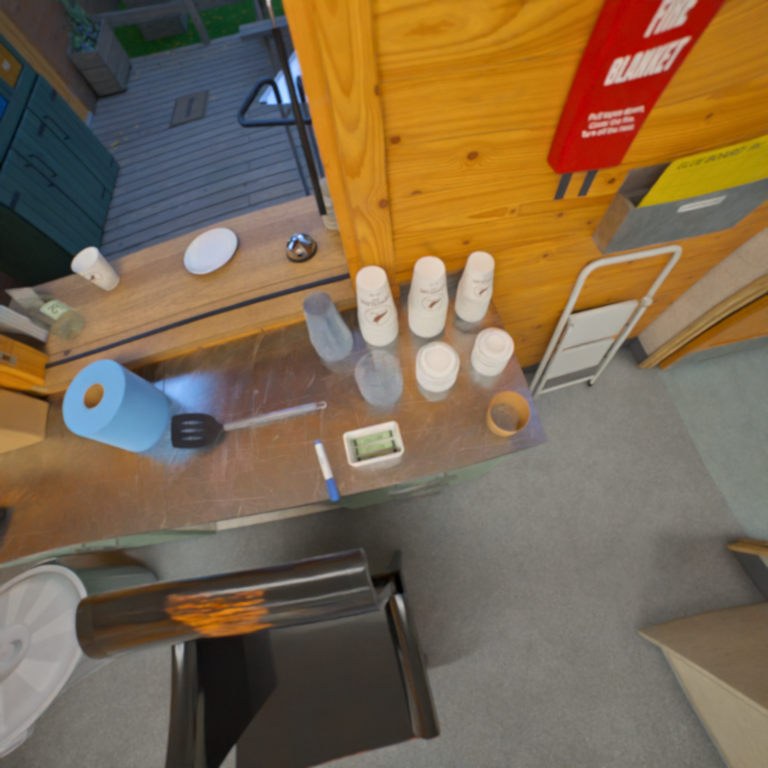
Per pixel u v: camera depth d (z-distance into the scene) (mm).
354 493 752
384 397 828
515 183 657
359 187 578
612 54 414
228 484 778
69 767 1270
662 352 1532
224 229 967
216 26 3991
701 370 1672
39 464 833
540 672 1245
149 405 779
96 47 3202
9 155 1870
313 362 878
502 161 602
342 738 848
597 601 1324
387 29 381
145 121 3188
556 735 1167
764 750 908
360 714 867
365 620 970
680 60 443
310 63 394
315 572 545
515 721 1191
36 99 2154
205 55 3674
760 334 1485
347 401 832
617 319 1244
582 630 1288
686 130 603
